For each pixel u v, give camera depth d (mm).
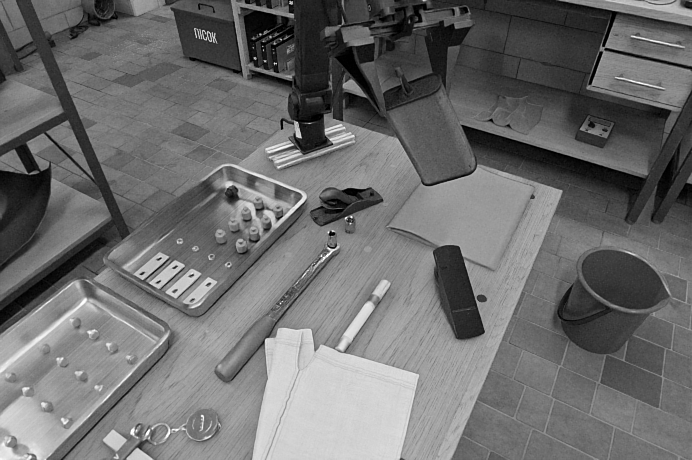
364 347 671
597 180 2251
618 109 2303
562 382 1498
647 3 1538
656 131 2161
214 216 865
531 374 1519
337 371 640
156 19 3746
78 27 3603
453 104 2326
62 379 630
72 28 3612
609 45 1675
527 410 1432
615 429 1388
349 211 864
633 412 1424
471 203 886
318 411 595
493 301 729
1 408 599
